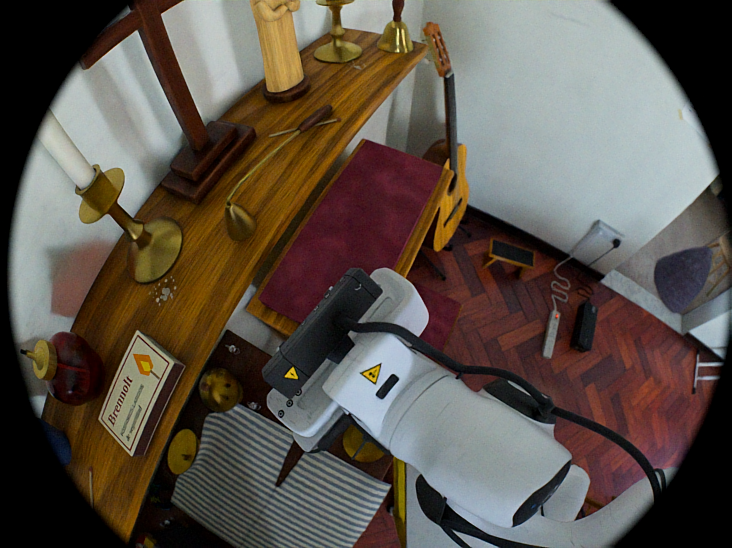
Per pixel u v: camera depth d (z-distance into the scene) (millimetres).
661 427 1220
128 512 191
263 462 566
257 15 277
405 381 240
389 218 697
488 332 1500
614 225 1233
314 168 352
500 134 1206
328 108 381
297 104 402
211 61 323
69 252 245
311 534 503
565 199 1301
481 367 251
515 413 216
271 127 383
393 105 1090
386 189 728
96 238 282
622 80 679
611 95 758
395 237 678
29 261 187
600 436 1255
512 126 1139
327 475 562
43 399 224
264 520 510
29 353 154
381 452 577
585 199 1228
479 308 1548
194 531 469
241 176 349
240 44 349
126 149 275
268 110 398
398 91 1064
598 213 1243
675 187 840
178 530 432
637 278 1627
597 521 184
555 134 1053
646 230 1119
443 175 782
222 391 541
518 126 1123
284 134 376
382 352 225
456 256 1658
